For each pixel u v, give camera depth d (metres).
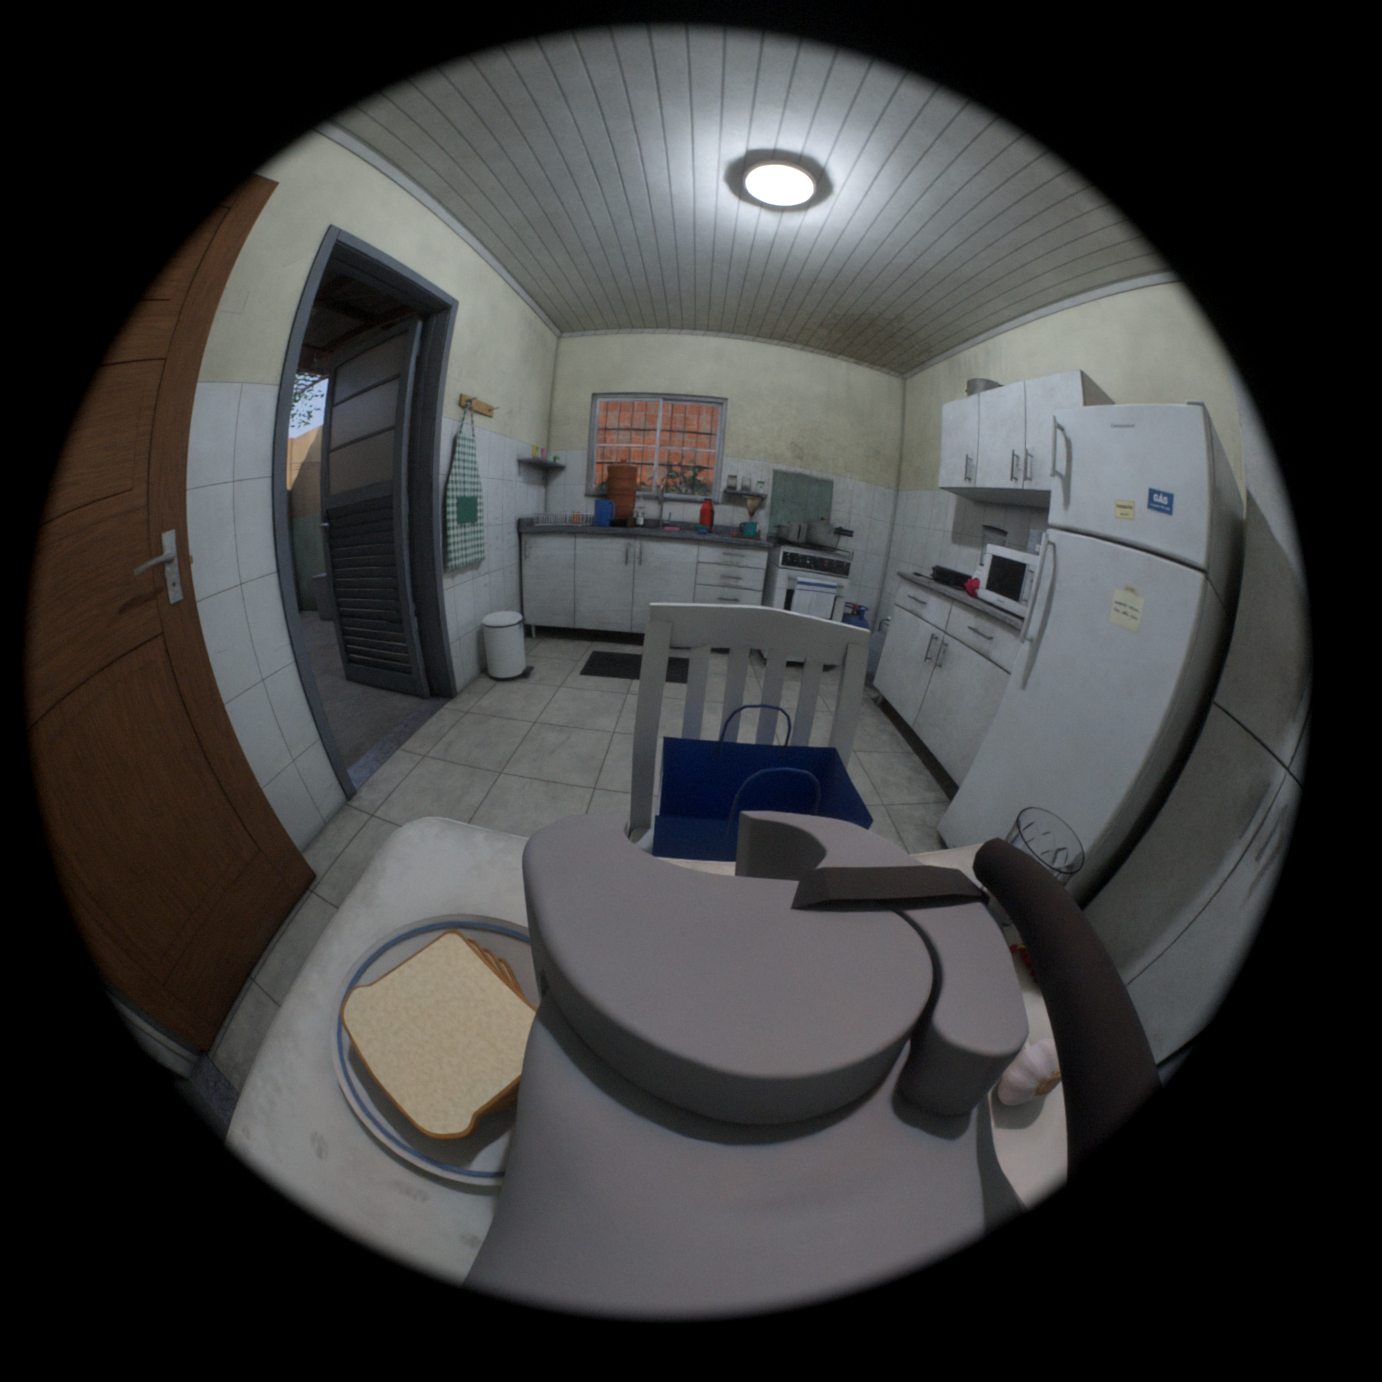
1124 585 0.400
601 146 0.348
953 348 1.360
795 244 0.930
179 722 0.314
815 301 1.438
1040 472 0.846
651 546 2.445
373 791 1.140
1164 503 0.216
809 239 0.861
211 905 0.287
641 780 0.640
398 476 1.334
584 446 2.628
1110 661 0.461
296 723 0.822
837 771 0.513
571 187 0.584
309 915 0.595
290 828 0.743
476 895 0.244
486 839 0.300
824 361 2.165
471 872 0.263
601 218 0.837
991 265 0.479
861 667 0.565
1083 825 0.474
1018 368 0.918
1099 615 0.496
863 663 0.564
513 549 2.422
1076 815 0.508
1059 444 0.523
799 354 2.167
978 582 1.319
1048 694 0.687
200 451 0.276
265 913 0.465
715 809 0.596
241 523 0.505
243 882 0.424
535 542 2.473
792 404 2.367
